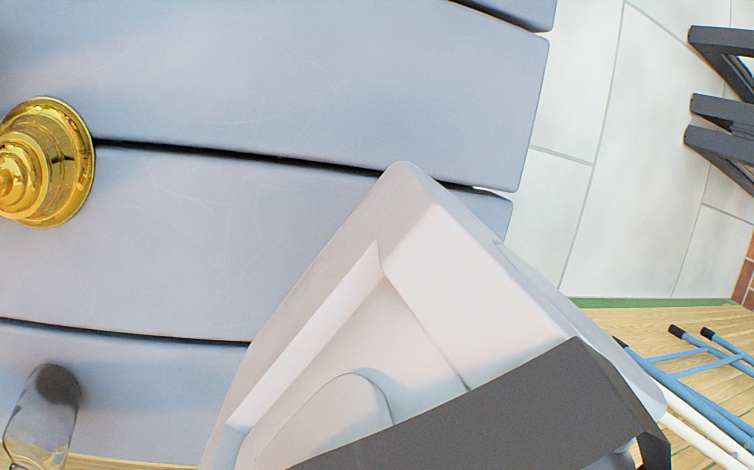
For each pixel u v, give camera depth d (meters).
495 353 0.051
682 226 1.214
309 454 0.056
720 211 1.288
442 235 0.062
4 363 0.202
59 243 0.196
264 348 0.110
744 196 1.335
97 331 0.227
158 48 0.183
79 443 0.237
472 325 0.055
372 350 0.065
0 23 0.143
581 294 1.132
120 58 0.178
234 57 0.198
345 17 0.208
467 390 0.053
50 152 0.159
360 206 0.119
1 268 0.186
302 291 0.114
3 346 0.199
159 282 0.224
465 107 0.246
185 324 0.237
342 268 0.090
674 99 1.028
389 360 0.062
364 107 0.228
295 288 0.127
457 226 0.061
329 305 0.086
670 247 1.223
